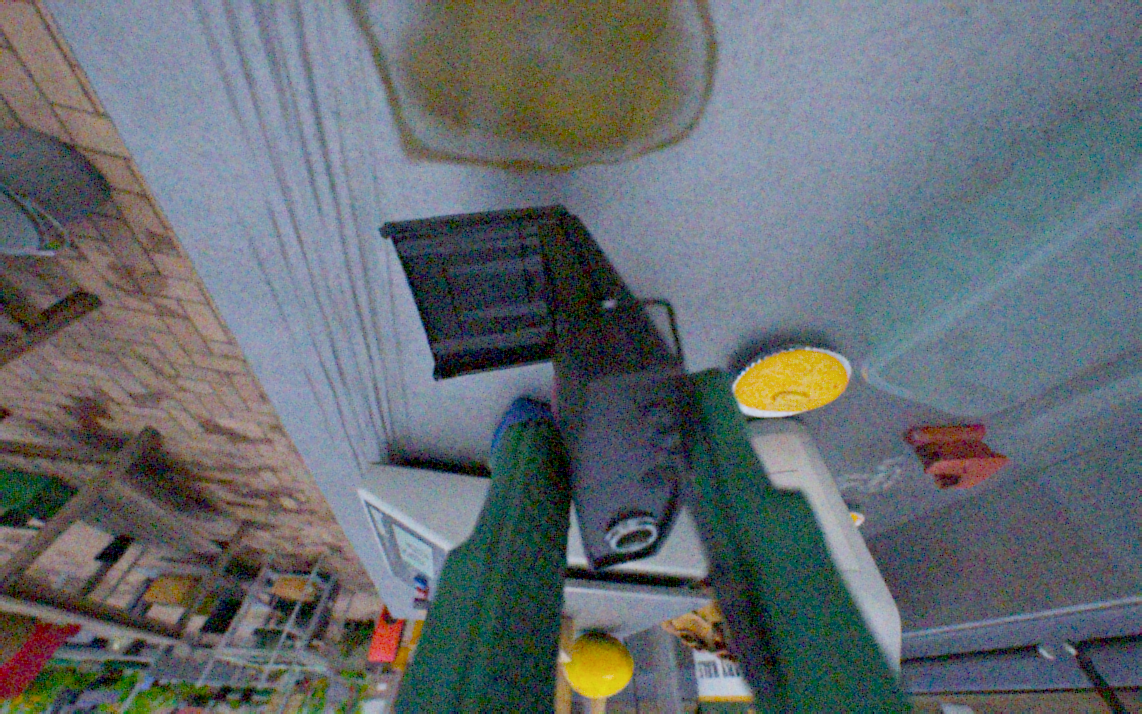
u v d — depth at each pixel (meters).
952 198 0.163
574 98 0.139
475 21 0.124
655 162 0.155
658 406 0.060
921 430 0.290
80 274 1.299
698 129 0.146
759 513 0.053
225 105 0.144
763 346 0.231
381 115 0.145
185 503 2.799
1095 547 0.298
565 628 0.366
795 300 0.205
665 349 0.057
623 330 0.063
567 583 0.299
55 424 2.022
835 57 0.129
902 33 0.124
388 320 0.222
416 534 0.305
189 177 0.164
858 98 0.138
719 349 0.234
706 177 0.159
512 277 0.144
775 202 0.166
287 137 0.151
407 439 0.321
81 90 0.904
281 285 0.205
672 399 0.060
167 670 3.044
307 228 0.180
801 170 0.156
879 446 0.313
